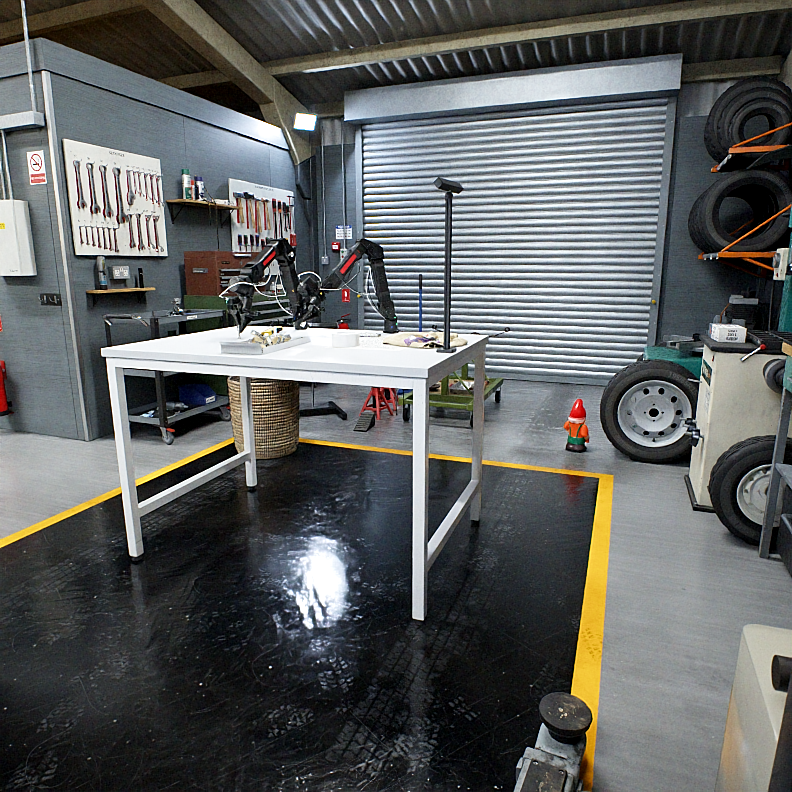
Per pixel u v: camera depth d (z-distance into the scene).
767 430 2.657
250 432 3.052
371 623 1.950
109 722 1.514
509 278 5.898
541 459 3.598
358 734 1.481
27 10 5.037
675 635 1.873
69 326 3.820
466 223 5.936
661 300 5.474
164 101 4.348
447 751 1.427
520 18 4.669
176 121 4.503
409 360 1.870
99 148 3.833
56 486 3.164
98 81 3.793
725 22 4.441
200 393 4.545
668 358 3.578
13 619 1.959
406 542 2.524
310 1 4.651
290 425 3.632
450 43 4.877
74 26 5.207
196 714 1.546
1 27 5.154
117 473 3.366
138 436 4.102
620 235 5.437
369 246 2.490
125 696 1.609
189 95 4.587
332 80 5.895
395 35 4.992
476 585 2.181
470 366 6.241
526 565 2.325
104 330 4.033
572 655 1.782
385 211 6.221
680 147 5.152
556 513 2.813
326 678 1.686
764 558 2.361
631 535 2.577
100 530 2.635
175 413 4.076
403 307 6.385
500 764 1.388
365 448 3.826
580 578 2.225
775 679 0.562
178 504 2.928
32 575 2.244
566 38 4.876
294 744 1.449
